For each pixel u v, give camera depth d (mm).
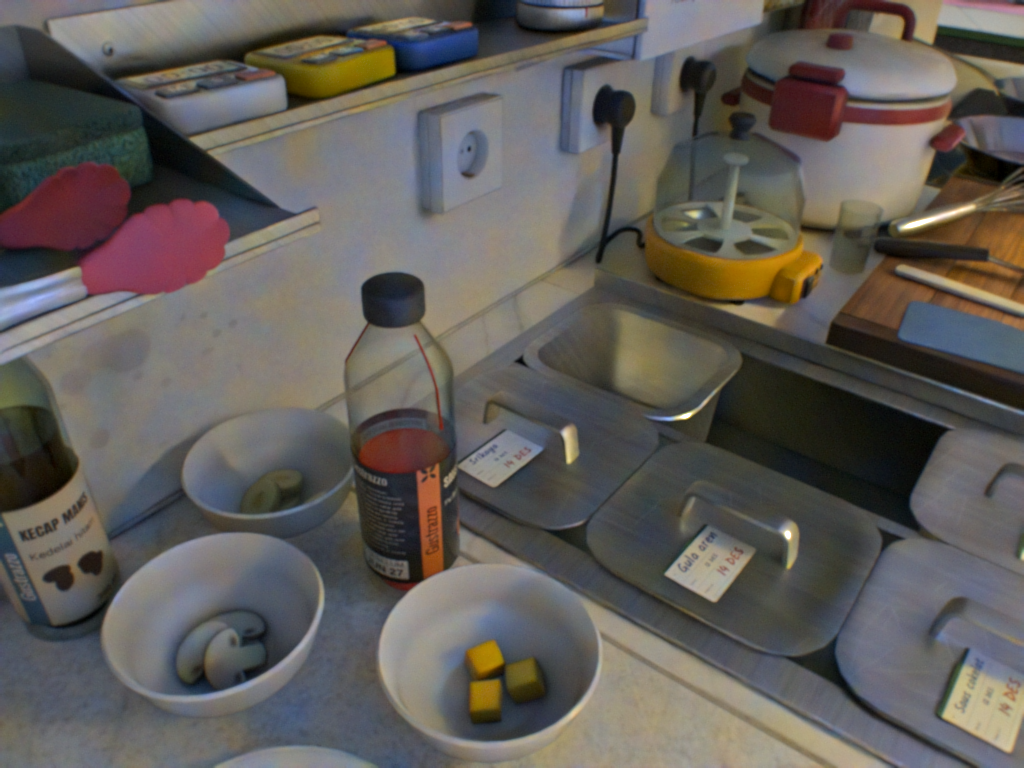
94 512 473
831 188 968
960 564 540
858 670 468
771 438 801
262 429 602
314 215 312
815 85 899
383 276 433
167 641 469
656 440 648
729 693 466
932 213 925
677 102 967
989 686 458
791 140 962
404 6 599
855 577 529
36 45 391
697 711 456
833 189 968
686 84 955
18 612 473
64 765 418
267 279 594
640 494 595
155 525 570
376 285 425
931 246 854
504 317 828
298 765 406
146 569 469
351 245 651
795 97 913
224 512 508
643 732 445
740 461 627
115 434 535
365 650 487
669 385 831
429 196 691
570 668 453
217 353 580
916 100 929
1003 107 1583
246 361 605
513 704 450
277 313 613
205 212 261
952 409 697
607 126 857
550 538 562
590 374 862
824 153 948
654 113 981
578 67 794
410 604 458
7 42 396
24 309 229
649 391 849
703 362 796
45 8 408
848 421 741
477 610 484
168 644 468
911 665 473
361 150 623
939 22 2819
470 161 715
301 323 637
